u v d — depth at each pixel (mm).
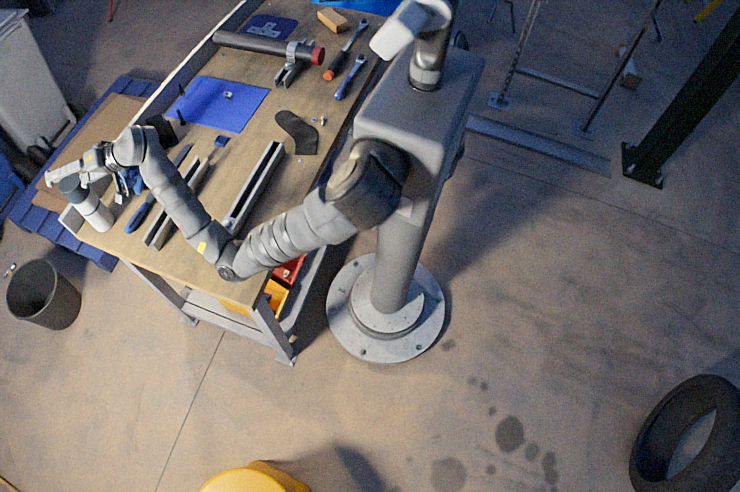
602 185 2350
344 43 1487
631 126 2639
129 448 1528
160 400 1645
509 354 1834
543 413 1704
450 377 1775
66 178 898
